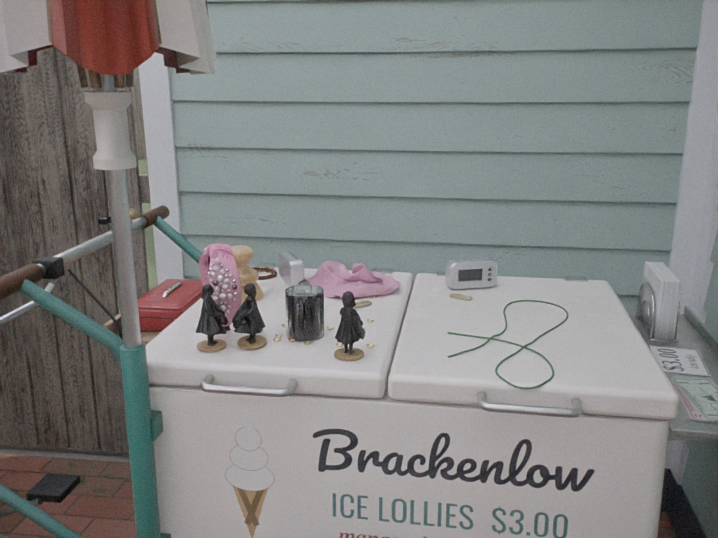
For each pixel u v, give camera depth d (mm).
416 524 1217
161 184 2277
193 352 1244
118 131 1059
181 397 1221
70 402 2577
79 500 2388
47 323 2505
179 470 1260
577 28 1987
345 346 1220
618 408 1104
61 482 1849
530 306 1474
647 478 1132
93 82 1023
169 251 2335
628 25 1967
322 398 1183
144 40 931
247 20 2118
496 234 2169
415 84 2089
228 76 2168
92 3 896
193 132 2229
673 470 2237
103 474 2533
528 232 2154
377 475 1204
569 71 2021
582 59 2011
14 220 2417
